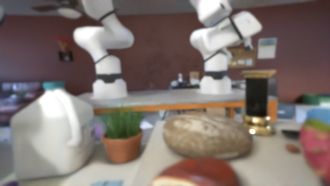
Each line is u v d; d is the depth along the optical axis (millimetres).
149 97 791
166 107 685
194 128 303
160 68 3650
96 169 441
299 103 3451
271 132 409
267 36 3427
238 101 712
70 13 2368
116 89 791
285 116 3059
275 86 3471
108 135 448
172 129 314
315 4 3309
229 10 506
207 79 853
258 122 417
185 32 3505
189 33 3503
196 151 288
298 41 3411
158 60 3626
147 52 3615
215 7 455
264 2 3175
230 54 518
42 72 3825
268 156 322
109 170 433
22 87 3533
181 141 296
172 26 3503
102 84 776
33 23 3674
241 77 3574
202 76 3620
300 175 273
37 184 405
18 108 2964
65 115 409
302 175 273
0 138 2605
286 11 3347
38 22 3665
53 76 3825
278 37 3419
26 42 3744
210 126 312
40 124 399
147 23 3525
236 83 3419
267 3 3235
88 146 481
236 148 294
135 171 424
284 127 468
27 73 3848
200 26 3470
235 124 345
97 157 497
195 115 365
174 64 3618
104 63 761
